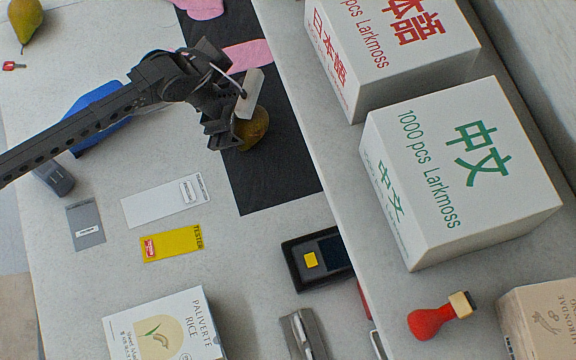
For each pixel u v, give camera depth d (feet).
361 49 1.996
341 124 2.206
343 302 3.800
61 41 4.537
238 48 4.488
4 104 4.339
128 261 3.904
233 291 3.829
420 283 1.987
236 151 4.188
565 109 2.027
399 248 2.019
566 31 1.901
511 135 1.877
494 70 2.289
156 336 3.431
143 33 4.559
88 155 4.185
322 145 2.175
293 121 4.273
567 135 2.059
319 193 4.073
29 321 4.255
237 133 4.032
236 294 3.822
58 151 3.256
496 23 2.285
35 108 4.325
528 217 1.790
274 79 4.398
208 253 3.922
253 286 3.840
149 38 4.542
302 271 3.789
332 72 2.194
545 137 2.192
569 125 2.031
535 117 2.217
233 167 4.144
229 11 4.627
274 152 4.184
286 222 3.998
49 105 4.334
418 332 1.844
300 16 2.384
